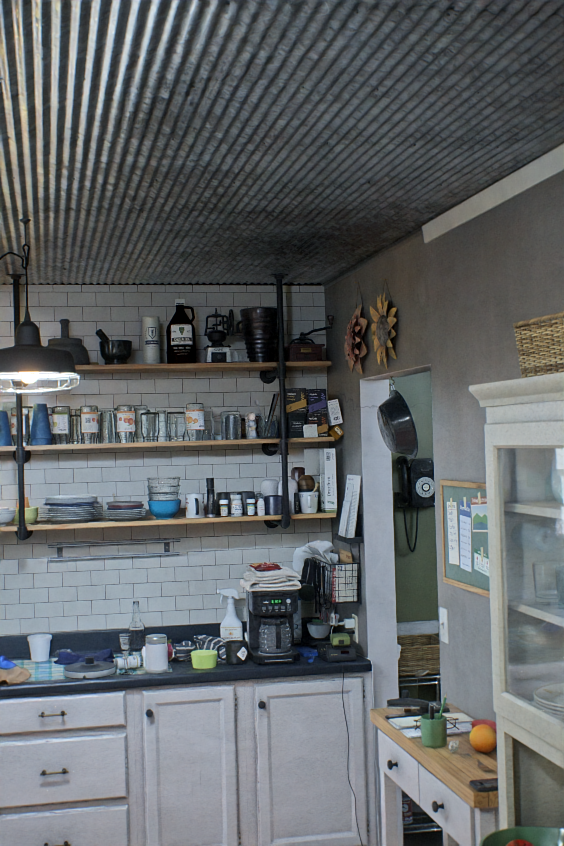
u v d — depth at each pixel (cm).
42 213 355.9
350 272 492.9
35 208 349.2
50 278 496.8
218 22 199.0
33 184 316.4
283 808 467.0
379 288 451.6
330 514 506.1
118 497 517.9
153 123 260.0
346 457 507.8
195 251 436.6
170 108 249.5
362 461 482.5
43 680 455.2
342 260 471.5
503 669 254.2
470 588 357.6
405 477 534.8
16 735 448.1
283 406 499.4
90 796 451.1
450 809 304.9
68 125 259.1
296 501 506.7
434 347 389.8
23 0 185.1
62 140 273.8
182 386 524.8
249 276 507.2
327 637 519.9
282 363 499.1
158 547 520.9
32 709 447.6
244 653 475.7
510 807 258.3
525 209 313.8
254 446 530.6
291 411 505.6
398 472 543.8
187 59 218.0
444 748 326.6
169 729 458.7
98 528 515.9
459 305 365.4
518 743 261.9
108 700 453.4
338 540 496.3
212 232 396.1
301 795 468.5
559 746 225.6
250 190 334.8
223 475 527.5
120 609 516.9
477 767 307.1
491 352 340.2
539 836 255.3
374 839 475.2
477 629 357.0
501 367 333.1
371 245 432.7
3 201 339.1
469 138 279.8
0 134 263.9
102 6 188.8
